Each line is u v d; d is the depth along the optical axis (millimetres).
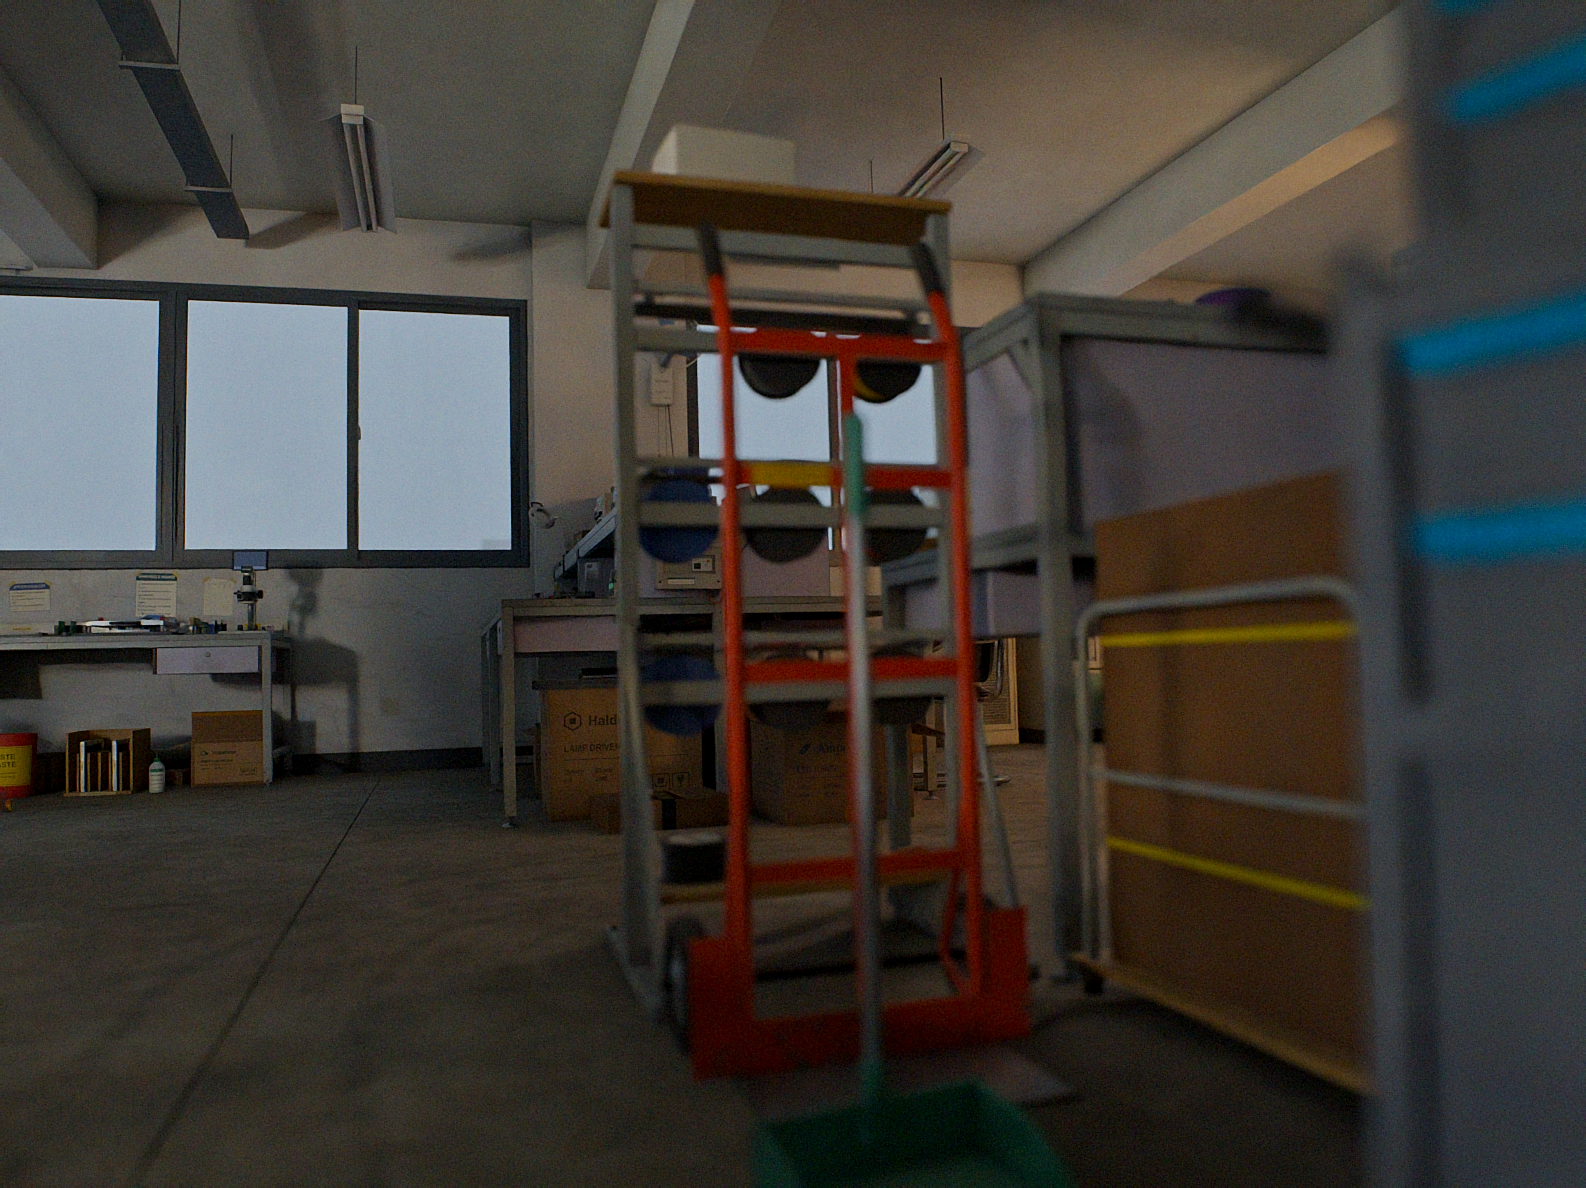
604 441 6739
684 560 2091
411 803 4772
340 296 6469
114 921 2526
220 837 3855
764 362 2158
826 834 3631
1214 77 5191
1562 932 495
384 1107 1414
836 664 1576
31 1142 1299
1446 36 598
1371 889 561
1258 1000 1476
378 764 6360
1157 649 1690
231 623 6168
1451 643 542
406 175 6019
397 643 6442
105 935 2386
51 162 5343
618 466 2020
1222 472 2088
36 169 5140
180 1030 1732
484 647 6408
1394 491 560
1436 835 546
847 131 5684
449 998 1896
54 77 4827
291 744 6205
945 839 3458
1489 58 578
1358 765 1310
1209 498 1570
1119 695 1788
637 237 2061
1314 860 1379
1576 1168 486
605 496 4802
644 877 1988
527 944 2266
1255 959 1482
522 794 5029
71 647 5265
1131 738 1757
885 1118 1173
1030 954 2084
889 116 5534
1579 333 486
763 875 1526
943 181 5359
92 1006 1860
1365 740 566
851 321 2231
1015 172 6218
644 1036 1680
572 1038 1677
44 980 2024
